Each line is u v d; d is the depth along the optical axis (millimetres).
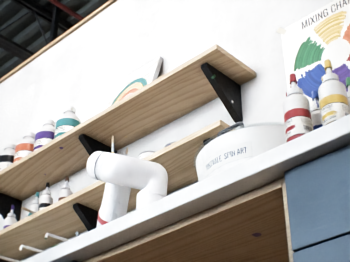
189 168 2202
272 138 1524
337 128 1205
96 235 1562
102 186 2297
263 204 1368
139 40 2851
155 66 2633
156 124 2499
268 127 1536
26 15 5467
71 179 2792
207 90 2329
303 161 1265
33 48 5805
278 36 2274
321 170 1233
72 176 2795
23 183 2859
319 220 1193
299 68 2147
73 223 2531
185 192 1412
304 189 1242
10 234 2605
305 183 1246
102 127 2513
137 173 1827
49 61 3334
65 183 2613
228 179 1341
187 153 2125
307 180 1246
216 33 2511
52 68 3284
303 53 2160
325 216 1187
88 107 2920
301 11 2245
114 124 2497
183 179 2262
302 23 2217
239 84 2303
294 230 1221
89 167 1975
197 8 2655
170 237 1495
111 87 2857
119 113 2439
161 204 1449
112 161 1823
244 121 2226
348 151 1208
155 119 2472
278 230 1471
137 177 1828
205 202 1399
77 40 3222
